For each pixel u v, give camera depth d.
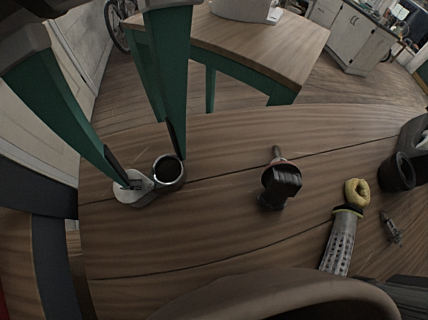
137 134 0.149
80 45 0.894
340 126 0.180
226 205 0.134
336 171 0.156
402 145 0.167
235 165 0.147
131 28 0.259
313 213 0.138
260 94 1.388
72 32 0.746
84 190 0.124
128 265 0.109
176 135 0.097
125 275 0.106
